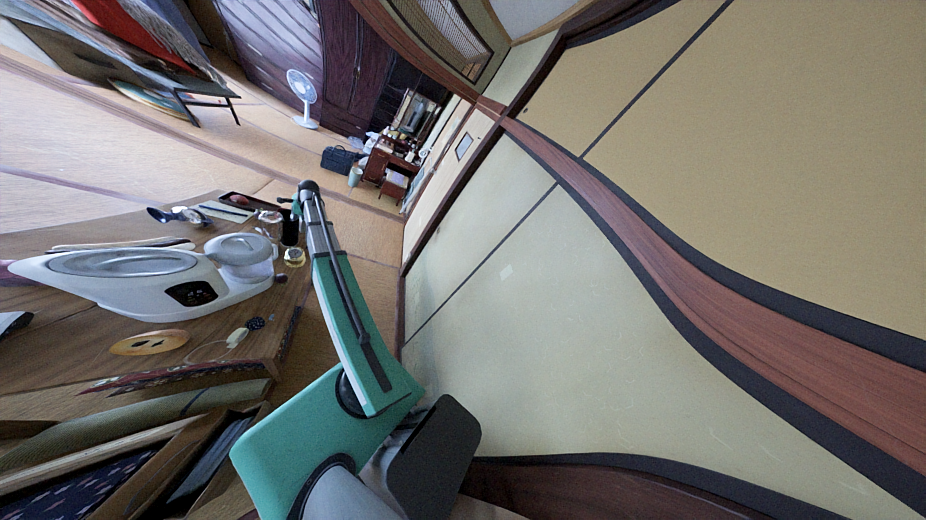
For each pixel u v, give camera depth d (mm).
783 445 272
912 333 252
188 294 565
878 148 292
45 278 469
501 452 611
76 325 570
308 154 2544
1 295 575
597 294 527
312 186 608
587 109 728
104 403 864
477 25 1422
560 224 697
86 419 804
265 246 686
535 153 957
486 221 1174
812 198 299
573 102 805
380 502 136
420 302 1686
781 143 332
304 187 592
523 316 732
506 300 827
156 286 512
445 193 1774
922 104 292
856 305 266
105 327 577
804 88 343
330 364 1310
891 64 314
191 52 1821
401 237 2660
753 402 284
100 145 1416
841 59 336
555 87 940
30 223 1096
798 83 348
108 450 720
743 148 354
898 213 272
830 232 285
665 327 368
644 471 341
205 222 778
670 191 415
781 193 314
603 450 392
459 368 958
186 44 1805
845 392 249
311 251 501
